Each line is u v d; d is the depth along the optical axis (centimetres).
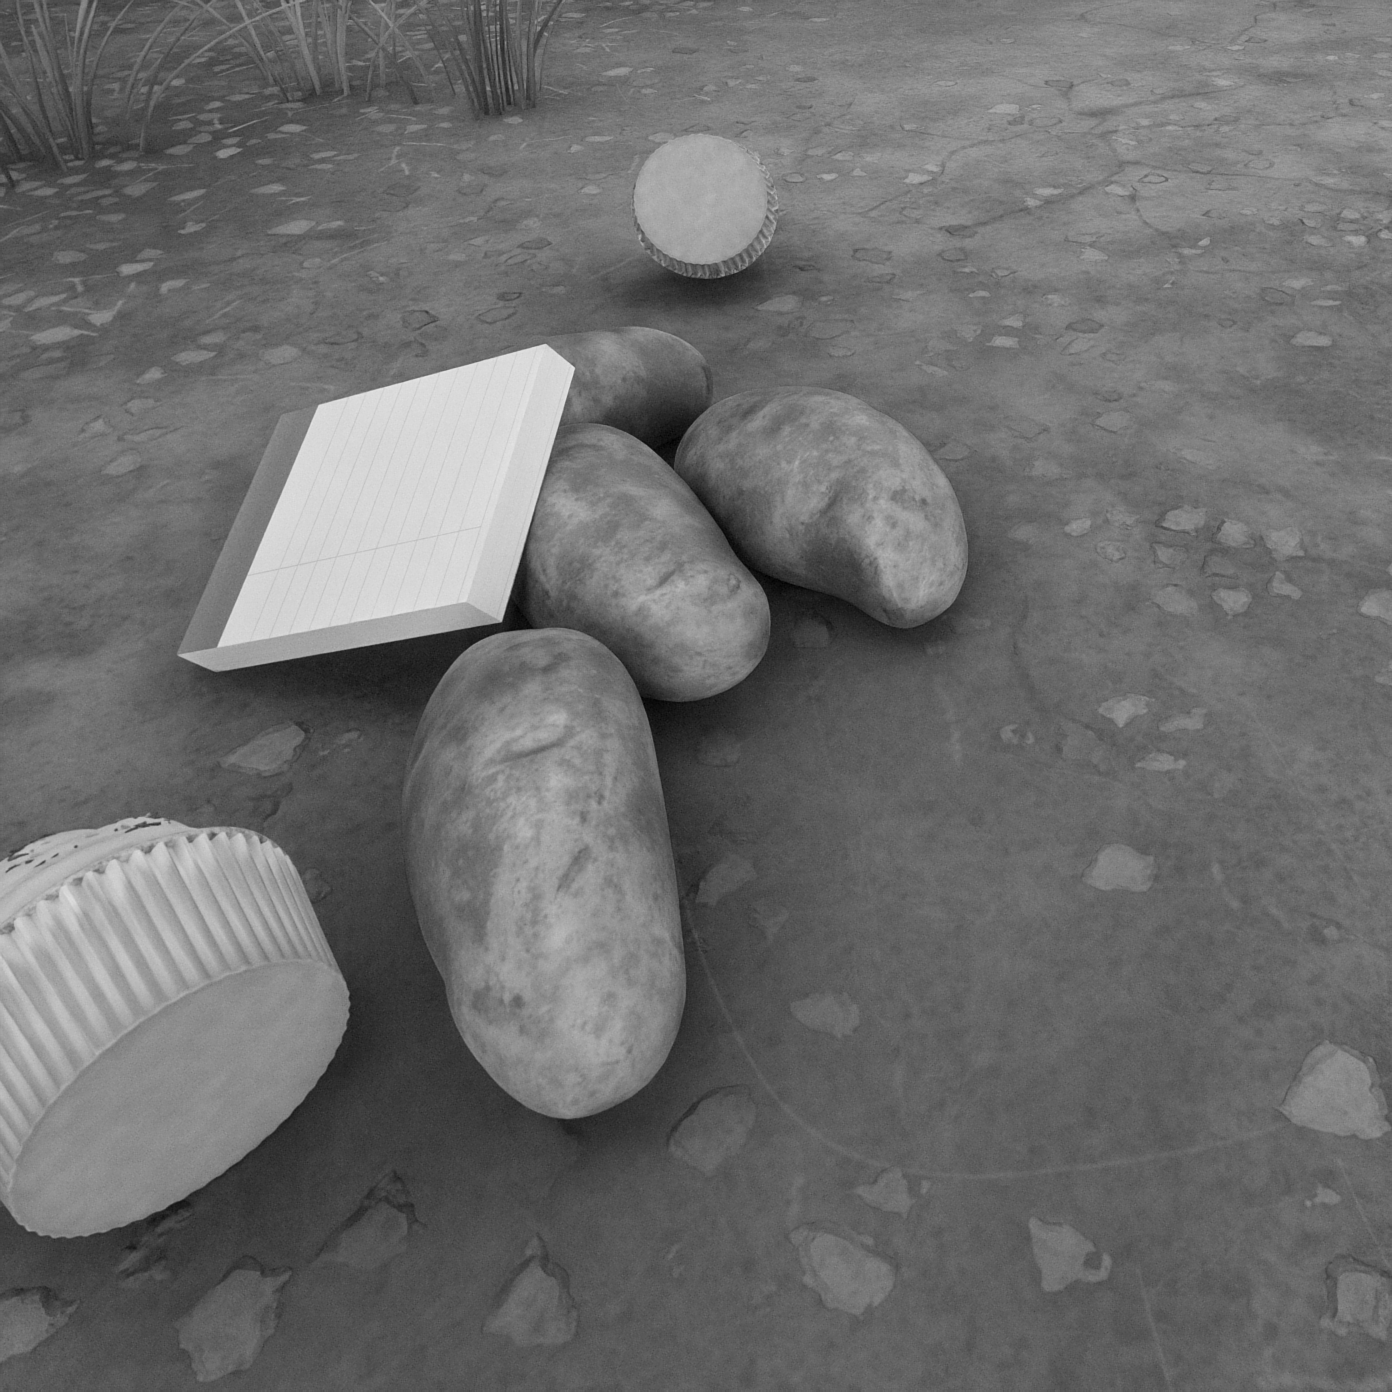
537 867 24.4
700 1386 21.4
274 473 38.7
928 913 29.3
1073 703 34.9
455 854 24.9
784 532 36.7
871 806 32.0
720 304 56.2
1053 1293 22.5
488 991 23.7
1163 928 28.8
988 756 33.3
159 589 40.0
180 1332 22.3
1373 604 38.1
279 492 38.1
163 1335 22.3
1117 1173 24.2
